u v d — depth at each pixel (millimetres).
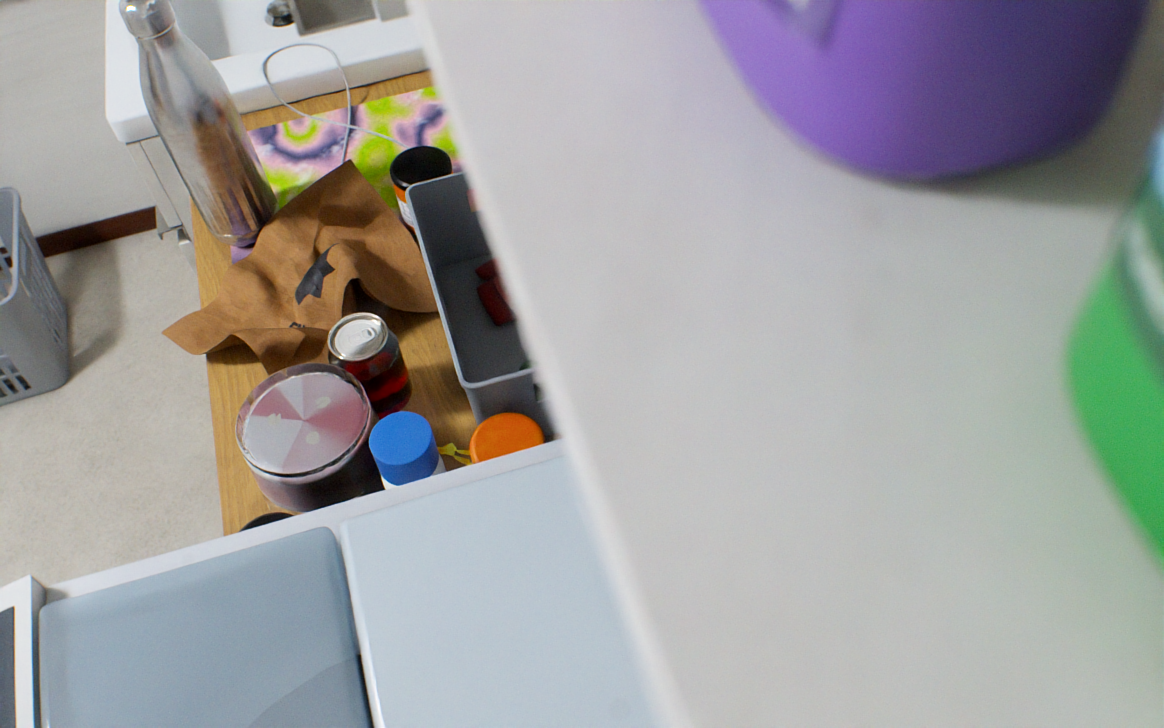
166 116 961
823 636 127
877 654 125
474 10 213
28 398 2036
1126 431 126
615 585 147
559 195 178
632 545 137
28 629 626
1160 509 123
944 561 132
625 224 173
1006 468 139
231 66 1259
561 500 651
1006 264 161
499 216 176
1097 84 159
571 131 188
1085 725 118
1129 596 127
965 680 123
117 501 1874
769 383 151
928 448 142
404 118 1231
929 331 154
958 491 138
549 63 201
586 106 192
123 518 1851
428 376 998
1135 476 126
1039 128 163
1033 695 121
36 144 2055
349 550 642
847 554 134
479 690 581
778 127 184
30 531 1848
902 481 139
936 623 127
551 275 167
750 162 179
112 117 1219
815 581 132
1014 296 157
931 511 136
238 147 1021
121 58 1290
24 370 1961
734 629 129
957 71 151
